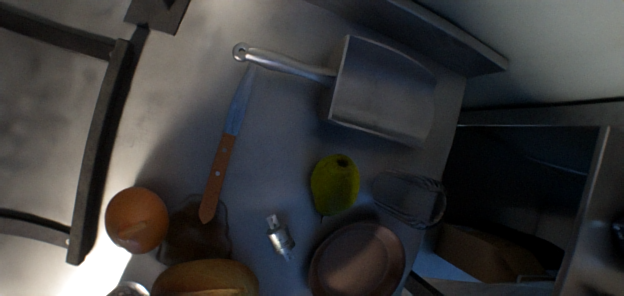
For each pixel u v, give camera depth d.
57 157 0.316
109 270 0.340
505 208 0.835
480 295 1.478
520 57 0.340
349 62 0.391
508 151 0.821
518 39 0.304
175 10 0.337
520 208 0.854
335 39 0.391
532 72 0.362
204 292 0.301
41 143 0.310
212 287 0.305
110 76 0.302
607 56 0.265
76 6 0.309
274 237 0.361
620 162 0.332
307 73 0.333
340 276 0.410
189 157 0.359
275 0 0.369
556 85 0.363
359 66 0.394
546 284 0.931
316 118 0.392
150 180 0.349
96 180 0.320
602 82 0.311
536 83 0.387
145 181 0.348
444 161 0.441
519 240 0.659
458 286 1.427
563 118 0.387
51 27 0.297
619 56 0.260
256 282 0.356
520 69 0.371
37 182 0.311
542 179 0.875
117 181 0.339
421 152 0.430
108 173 0.335
